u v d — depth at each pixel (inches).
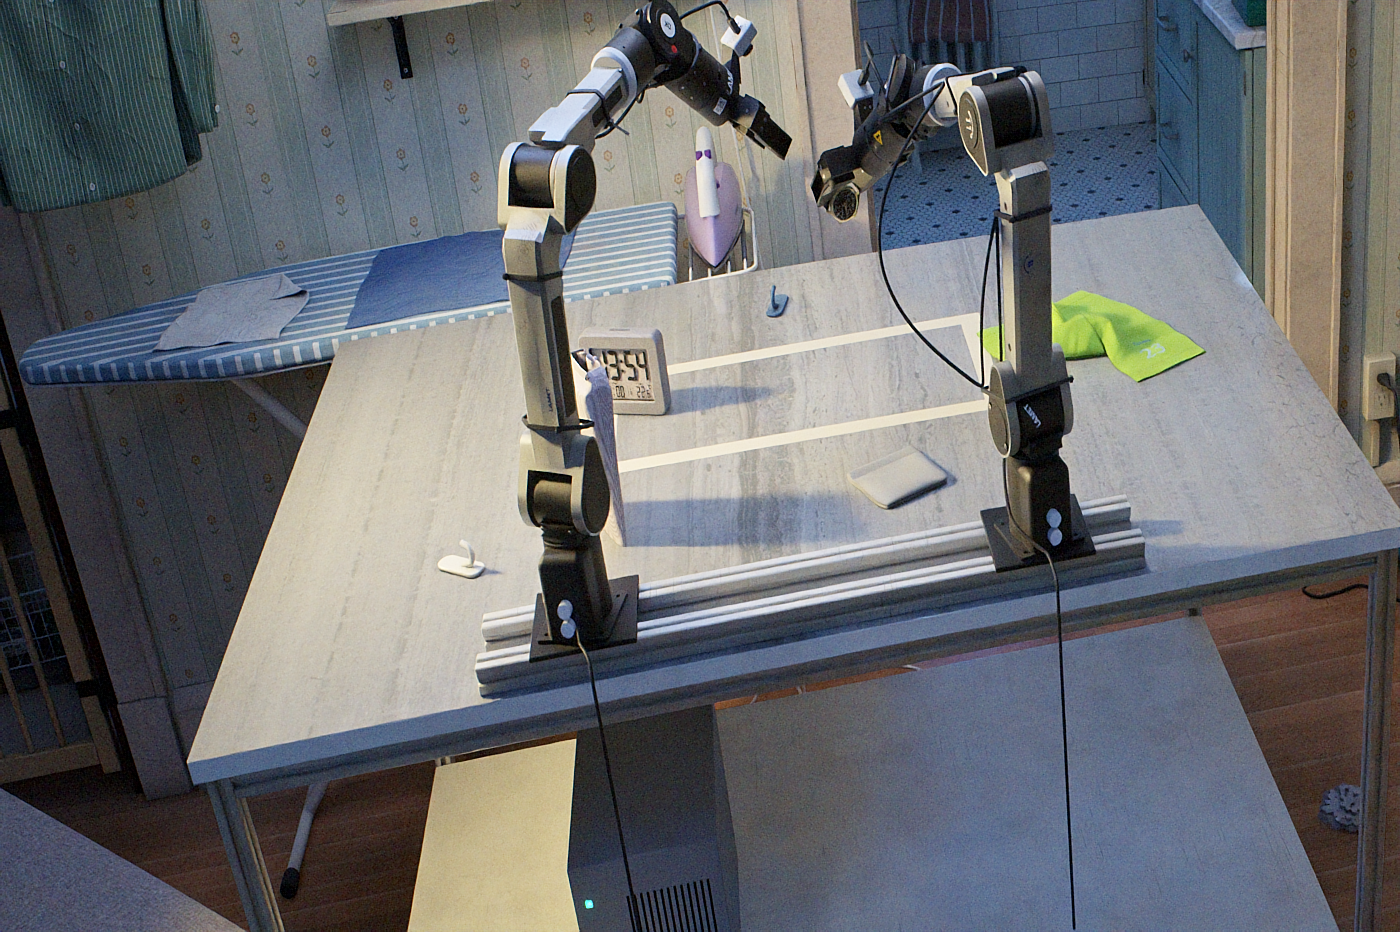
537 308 70.92
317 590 83.66
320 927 121.62
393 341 106.65
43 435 120.09
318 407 99.85
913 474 88.67
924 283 109.21
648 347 94.63
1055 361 78.26
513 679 75.93
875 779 116.18
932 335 103.05
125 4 101.88
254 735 74.37
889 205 226.80
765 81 123.83
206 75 105.85
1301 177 136.55
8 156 103.68
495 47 118.07
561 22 118.52
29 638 127.27
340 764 75.63
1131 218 116.31
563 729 77.46
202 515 126.38
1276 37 134.68
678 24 78.18
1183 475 88.52
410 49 116.64
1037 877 107.87
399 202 120.76
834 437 93.43
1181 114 179.27
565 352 72.53
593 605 75.73
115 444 122.46
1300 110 134.15
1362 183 138.82
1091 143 242.23
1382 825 91.95
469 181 121.43
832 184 84.81
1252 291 106.12
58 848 99.21
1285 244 139.43
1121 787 114.42
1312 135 135.28
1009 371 77.20
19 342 116.97
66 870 97.44
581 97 73.07
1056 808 113.02
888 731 120.29
